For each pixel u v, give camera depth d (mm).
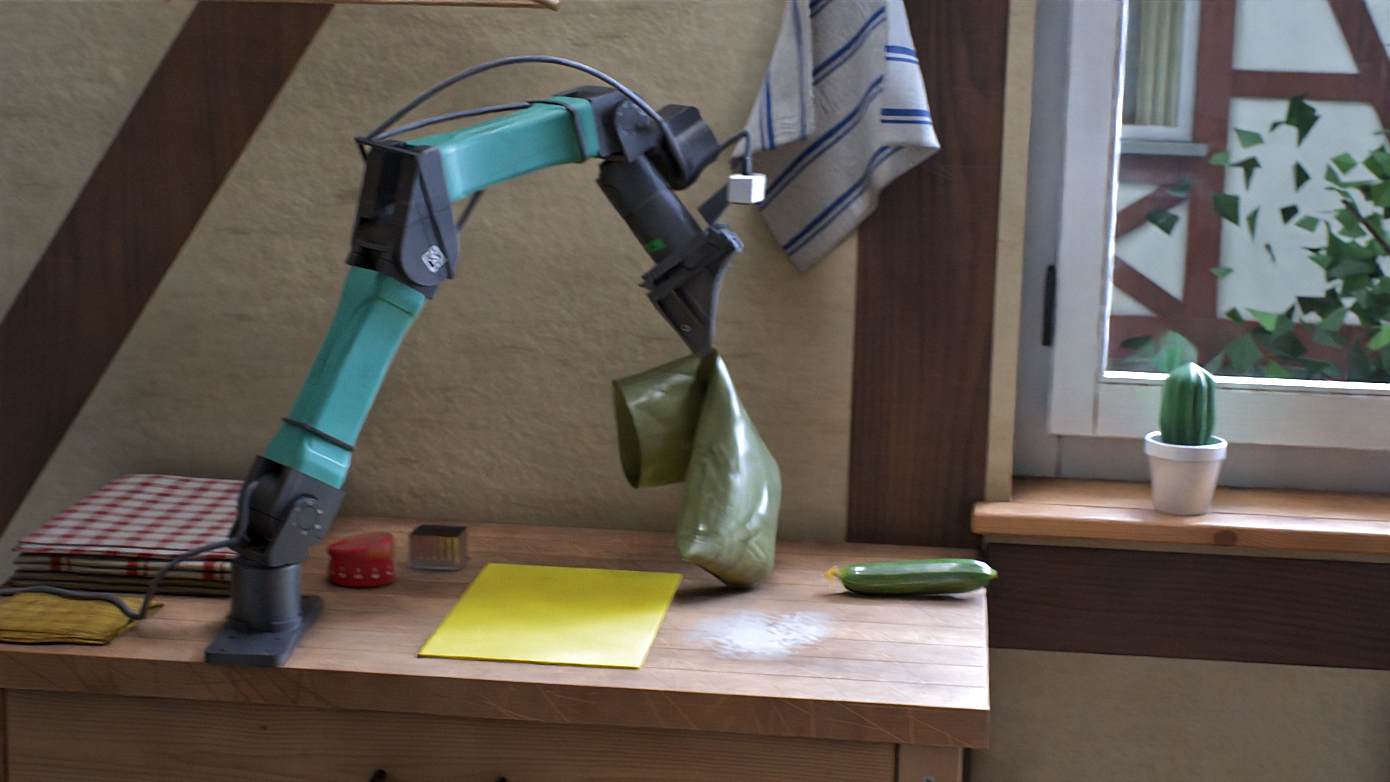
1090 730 2630
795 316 2587
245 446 2680
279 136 2615
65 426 2698
